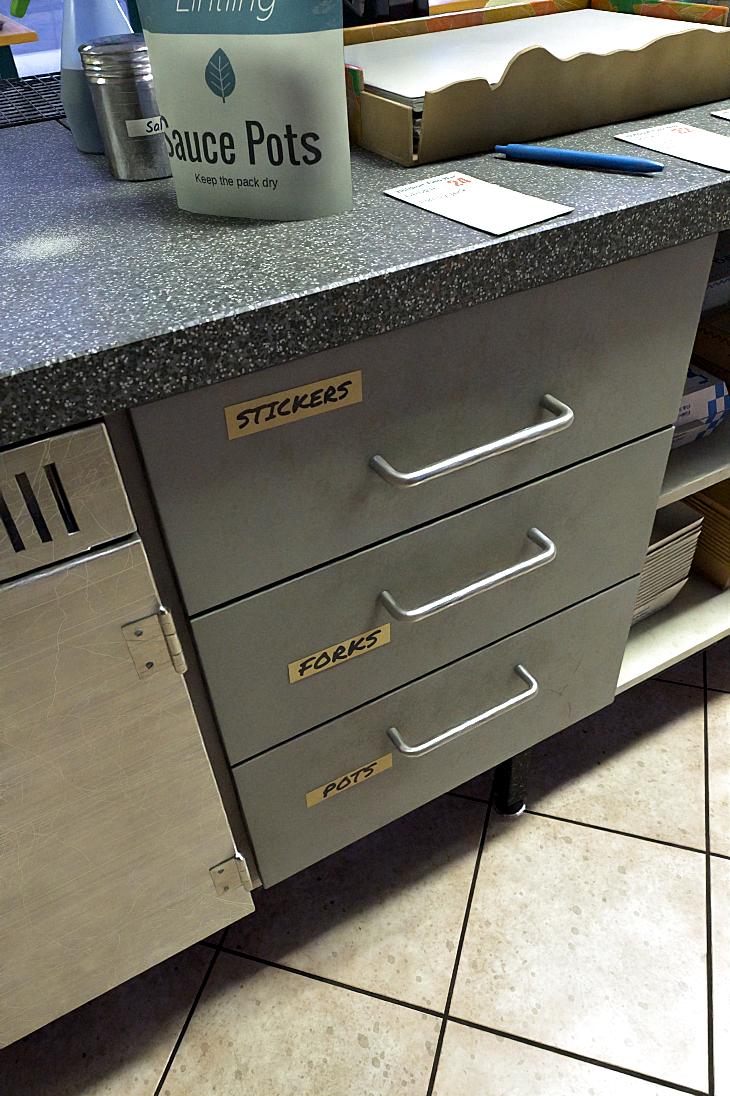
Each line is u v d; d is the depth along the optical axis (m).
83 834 0.649
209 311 0.470
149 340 0.453
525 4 0.941
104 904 0.714
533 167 0.650
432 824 1.175
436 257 0.517
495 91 0.648
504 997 0.991
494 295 0.556
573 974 1.007
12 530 0.503
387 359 0.556
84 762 0.604
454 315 0.564
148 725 0.616
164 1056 0.962
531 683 0.848
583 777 1.220
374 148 0.707
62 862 0.655
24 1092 0.942
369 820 0.894
